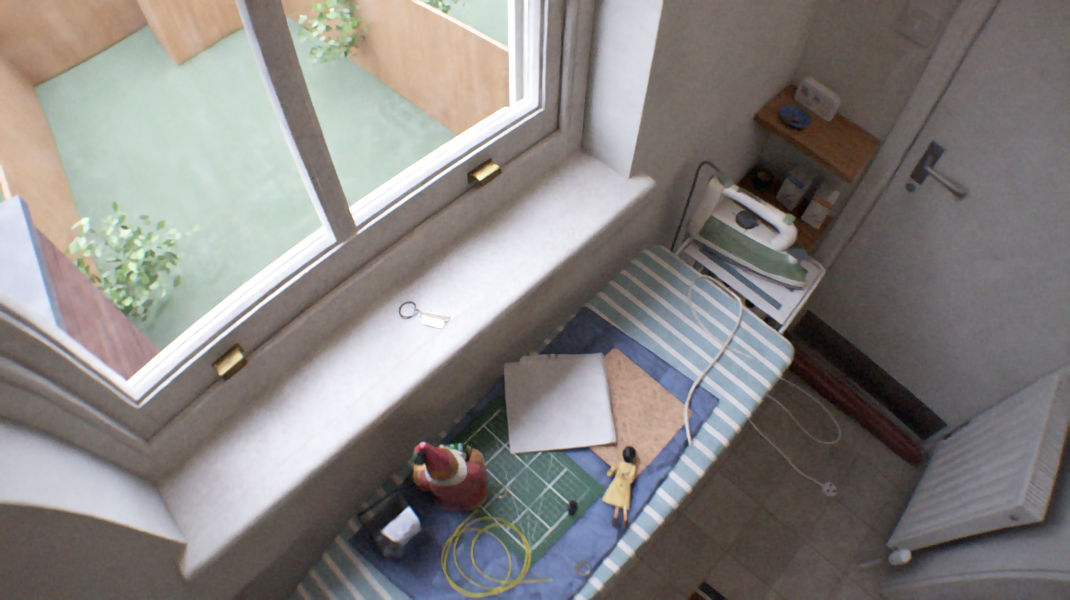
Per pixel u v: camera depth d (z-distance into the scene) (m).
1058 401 1.072
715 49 0.882
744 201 1.042
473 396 1.049
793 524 1.642
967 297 1.315
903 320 1.558
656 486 0.862
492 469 0.871
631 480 0.850
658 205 1.168
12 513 0.353
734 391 0.958
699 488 1.720
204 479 0.643
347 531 0.809
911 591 1.322
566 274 1.014
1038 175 0.974
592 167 0.966
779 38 1.098
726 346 1.004
